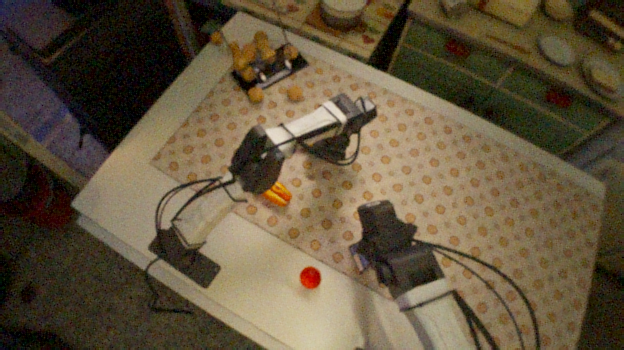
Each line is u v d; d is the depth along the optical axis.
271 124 1.032
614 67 1.068
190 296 0.830
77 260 1.583
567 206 0.949
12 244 1.501
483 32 1.089
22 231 1.555
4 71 2.054
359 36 1.204
